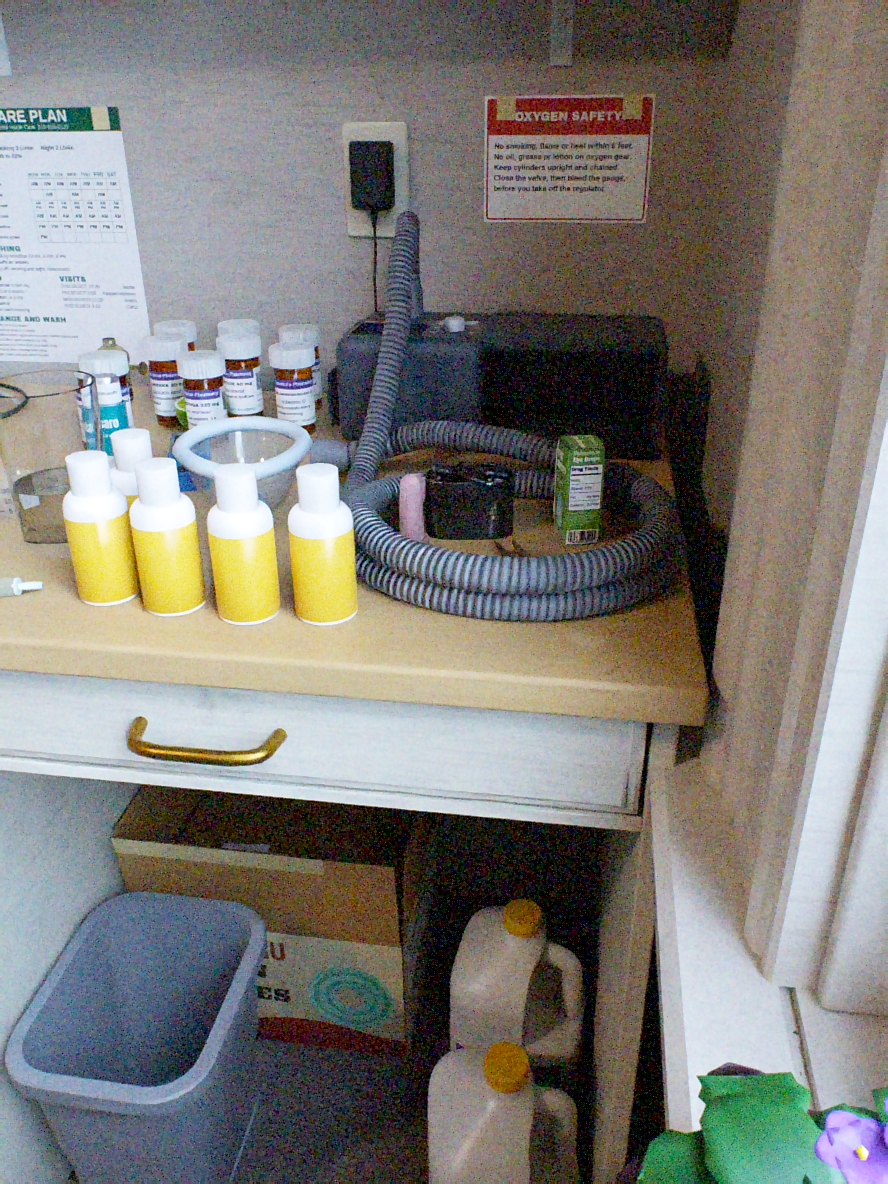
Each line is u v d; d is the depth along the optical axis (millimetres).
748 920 462
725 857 518
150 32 991
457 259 1044
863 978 415
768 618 477
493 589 576
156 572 594
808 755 389
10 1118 928
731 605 522
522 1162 868
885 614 353
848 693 370
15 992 924
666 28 918
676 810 553
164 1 976
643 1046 957
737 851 521
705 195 978
